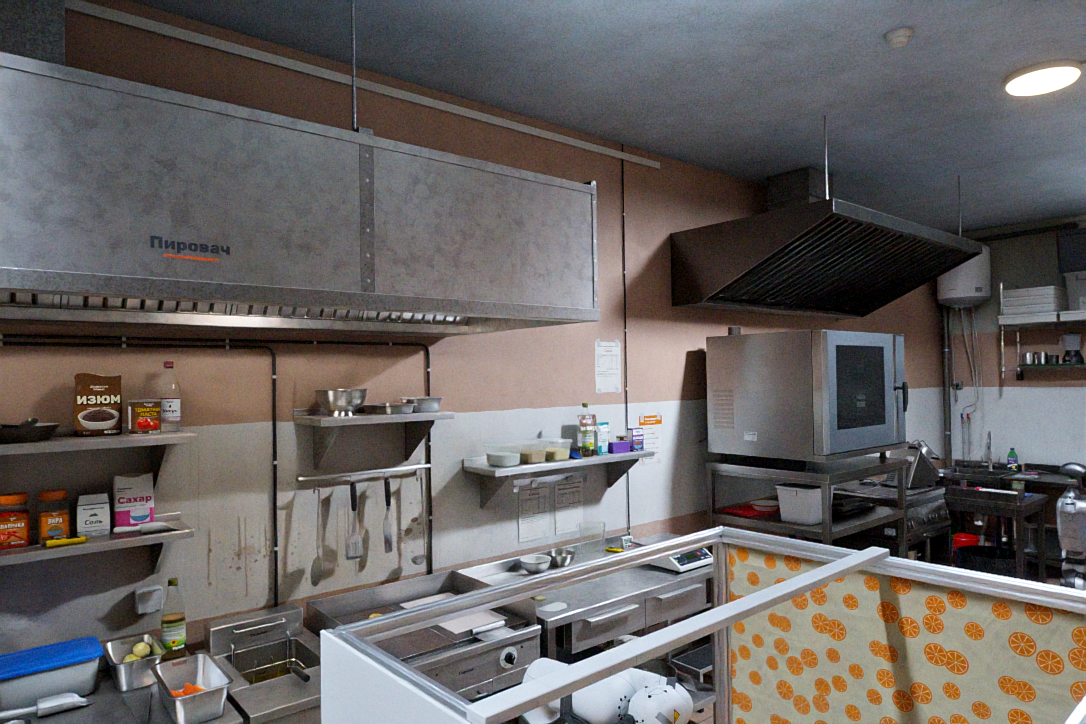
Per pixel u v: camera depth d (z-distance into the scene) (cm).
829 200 363.4
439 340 335.1
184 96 168.2
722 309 473.3
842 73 325.1
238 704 215.0
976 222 657.3
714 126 392.0
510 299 230.7
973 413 698.4
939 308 718.3
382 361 315.7
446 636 267.8
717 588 174.1
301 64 292.9
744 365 423.0
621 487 413.1
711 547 446.0
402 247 205.5
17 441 210.6
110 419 236.4
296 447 289.9
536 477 371.4
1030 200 575.1
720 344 436.4
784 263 414.6
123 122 160.2
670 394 443.3
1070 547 382.8
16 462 230.4
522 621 283.0
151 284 162.1
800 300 488.0
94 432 233.5
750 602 112.9
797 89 342.7
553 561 360.7
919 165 472.4
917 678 141.2
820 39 291.6
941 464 713.6
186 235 168.2
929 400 697.8
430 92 334.6
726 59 308.8
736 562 173.2
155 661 228.7
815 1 261.7
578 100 352.0
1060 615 123.1
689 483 453.7
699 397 462.2
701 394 463.6
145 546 253.9
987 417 688.8
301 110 294.1
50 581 235.6
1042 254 652.9
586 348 397.1
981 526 681.6
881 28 283.1
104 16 247.6
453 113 341.8
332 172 192.1
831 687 154.8
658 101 354.9
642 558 153.9
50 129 151.3
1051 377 647.8
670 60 308.9
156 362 257.3
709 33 285.0
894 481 534.0
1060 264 597.9
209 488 268.1
